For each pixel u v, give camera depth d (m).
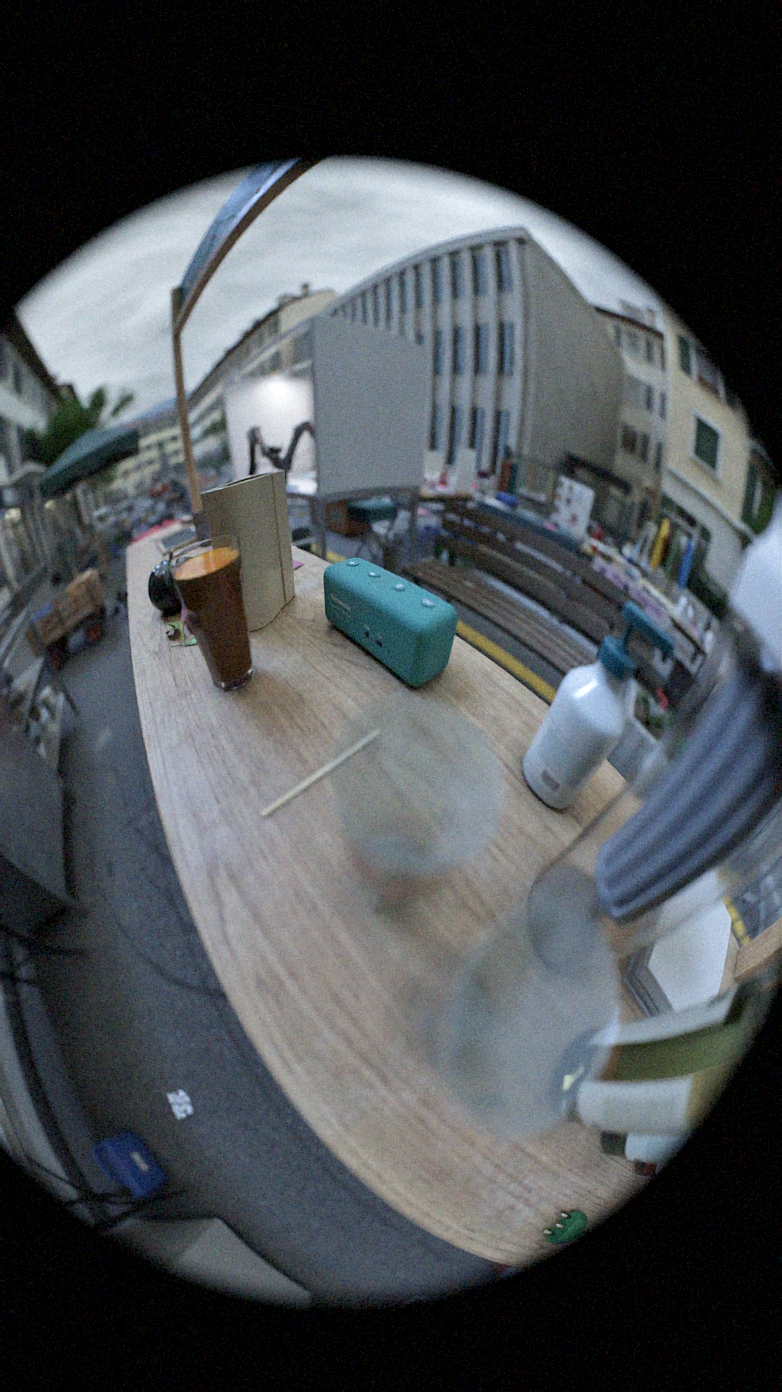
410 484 1.630
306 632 0.414
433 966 0.169
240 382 1.529
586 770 0.188
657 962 0.098
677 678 1.483
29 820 0.743
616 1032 0.075
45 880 0.706
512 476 2.780
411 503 2.500
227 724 0.310
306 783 0.262
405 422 1.312
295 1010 0.154
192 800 0.254
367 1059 0.133
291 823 0.241
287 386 1.775
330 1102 0.114
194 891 0.203
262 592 0.395
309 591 0.498
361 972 0.170
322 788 0.261
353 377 0.985
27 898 0.622
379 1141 0.093
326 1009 0.155
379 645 0.340
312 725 0.306
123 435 2.577
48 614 1.803
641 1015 0.093
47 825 0.878
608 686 0.161
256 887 0.208
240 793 0.259
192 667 0.378
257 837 0.233
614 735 0.161
